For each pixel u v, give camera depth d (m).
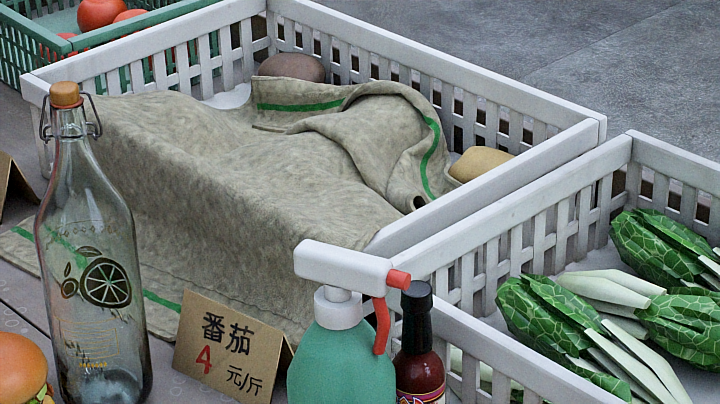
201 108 1.663
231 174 1.527
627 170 1.478
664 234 1.392
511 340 1.157
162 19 1.787
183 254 1.473
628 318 1.349
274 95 1.721
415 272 1.279
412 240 1.329
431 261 1.290
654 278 1.406
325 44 1.773
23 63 1.940
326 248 1.094
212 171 1.400
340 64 1.766
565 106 1.512
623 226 1.411
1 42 1.863
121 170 1.505
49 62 1.772
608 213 1.475
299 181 1.505
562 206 1.411
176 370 1.349
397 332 1.299
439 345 1.226
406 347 1.159
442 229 1.356
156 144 1.451
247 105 1.774
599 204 1.461
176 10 1.796
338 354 1.106
